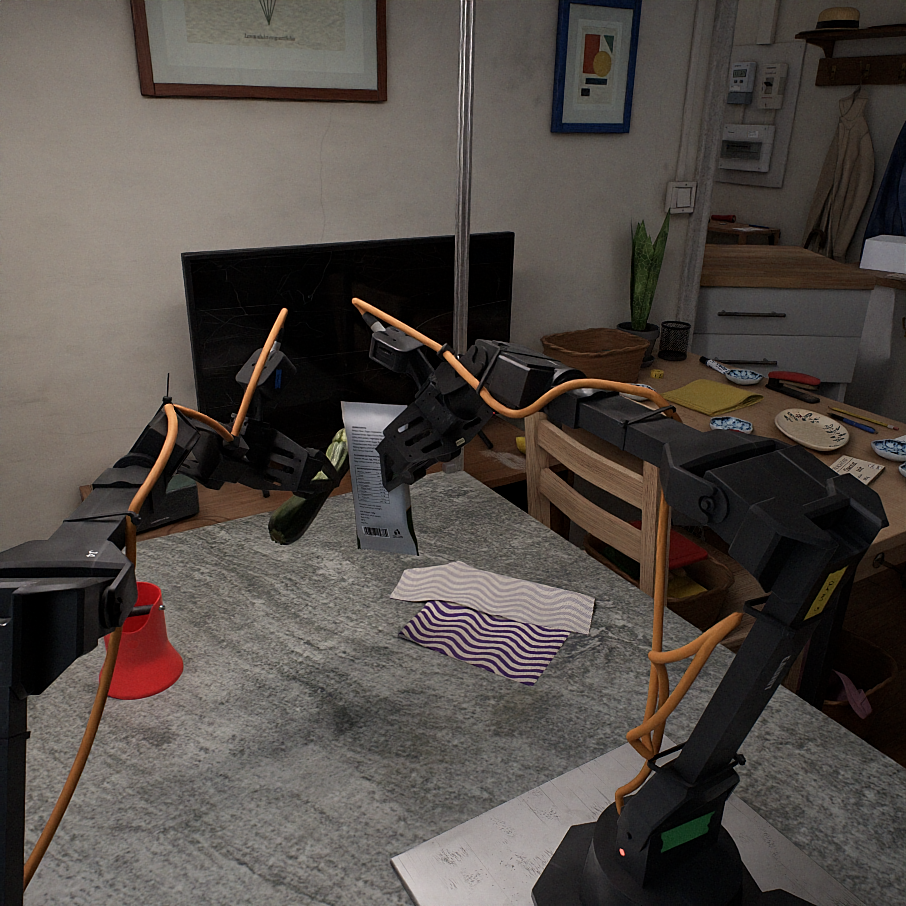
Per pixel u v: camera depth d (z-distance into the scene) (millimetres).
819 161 4334
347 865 768
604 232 2161
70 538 554
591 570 1272
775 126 4499
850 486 508
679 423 601
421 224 1878
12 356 1535
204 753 897
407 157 1803
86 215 1517
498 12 1795
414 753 903
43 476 1640
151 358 1669
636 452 592
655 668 597
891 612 2465
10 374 1544
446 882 743
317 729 935
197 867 763
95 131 1477
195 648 1071
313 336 1642
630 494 1398
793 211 4523
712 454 538
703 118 2191
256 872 759
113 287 1584
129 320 1621
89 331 1590
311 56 1612
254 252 1523
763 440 565
